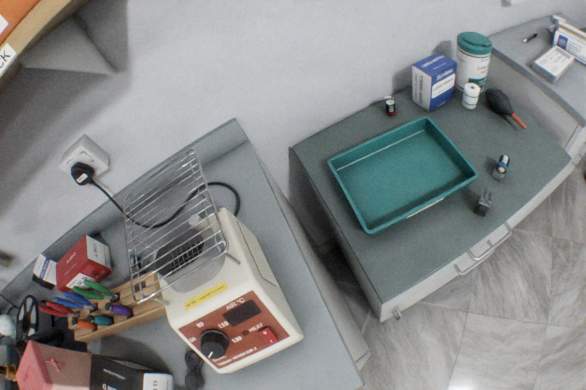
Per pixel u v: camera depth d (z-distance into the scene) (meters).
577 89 0.425
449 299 1.051
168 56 0.443
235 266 0.343
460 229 0.465
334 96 0.664
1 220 0.498
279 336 0.346
